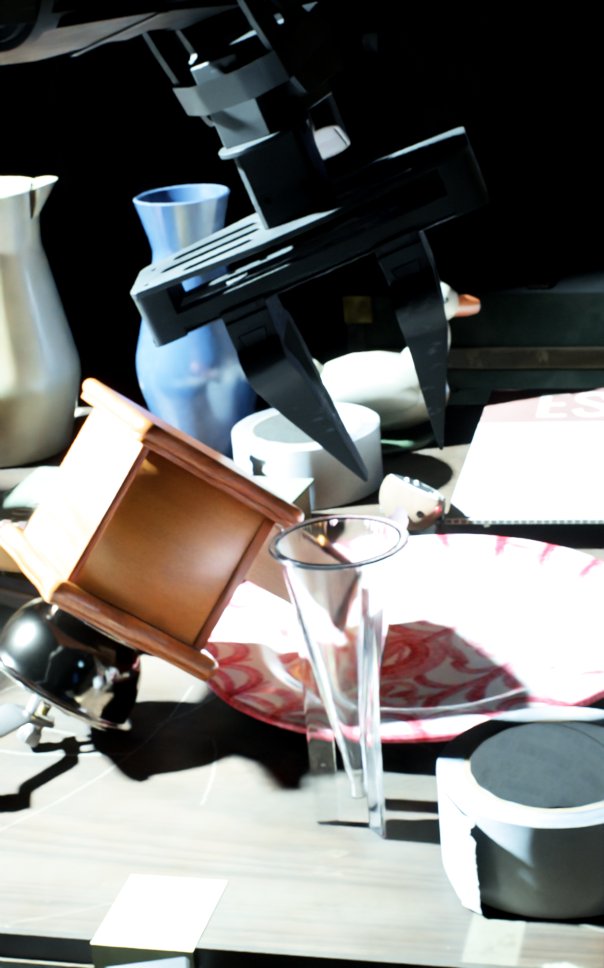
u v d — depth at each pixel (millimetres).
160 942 782
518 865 768
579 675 947
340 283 5133
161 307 723
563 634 1018
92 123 5232
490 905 785
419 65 4284
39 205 1387
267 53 699
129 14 637
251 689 963
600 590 1048
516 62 4225
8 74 5075
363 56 4954
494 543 1126
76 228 4754
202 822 876
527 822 763
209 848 853
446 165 699
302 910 797
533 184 4312
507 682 967
